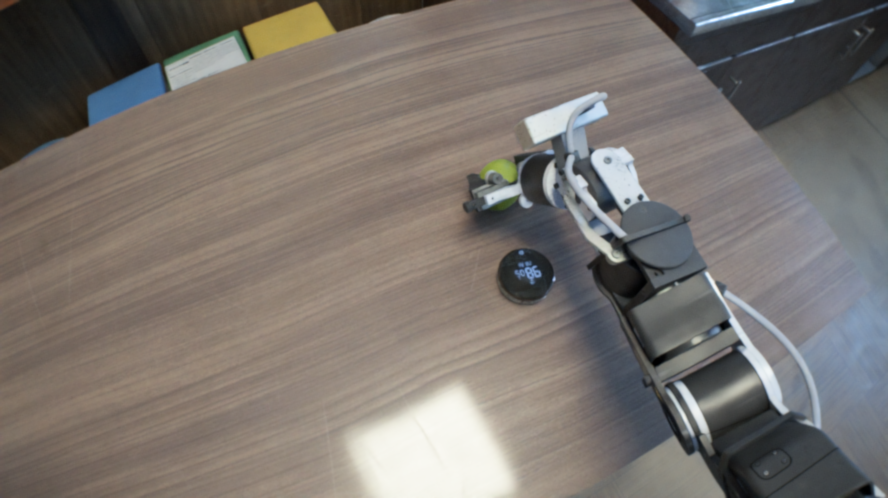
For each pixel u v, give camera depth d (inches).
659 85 29.92
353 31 31.57
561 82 29.64
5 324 21.76
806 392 52.04
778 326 22.53
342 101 28.58
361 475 19.45
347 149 26.93
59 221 24.70
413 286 23.32
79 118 49.66
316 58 30.32
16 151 47.49
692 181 26.46
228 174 26.13
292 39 48.72
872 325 55.95
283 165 26.41
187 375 21.10
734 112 29.18
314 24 49.84
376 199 25.47
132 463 19.14
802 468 8.63
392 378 21.34
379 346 21.98
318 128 27.61
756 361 12.55
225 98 28.76
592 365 21.69
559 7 33.29
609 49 31.32
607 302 23.08
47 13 37.85
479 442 20.15
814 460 8.59
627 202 15.06
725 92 48.10
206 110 28.32
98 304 22.50
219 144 27.09
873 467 47.38
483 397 21.02
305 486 19.17
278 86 29.17
